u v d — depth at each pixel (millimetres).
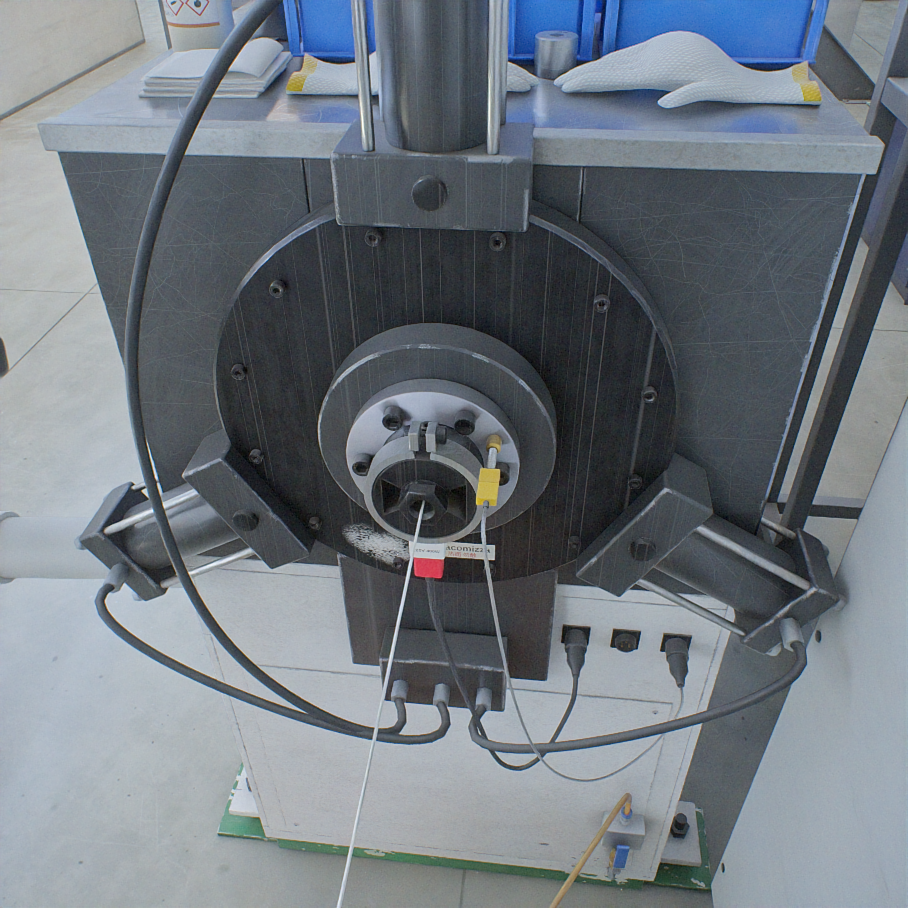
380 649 1020
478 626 970
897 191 1297
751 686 1746
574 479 798
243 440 818
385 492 710
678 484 774
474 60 570
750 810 1132
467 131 597
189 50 829
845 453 2368
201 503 869
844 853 806
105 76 5894
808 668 940
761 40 768
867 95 5149
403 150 604
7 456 2405
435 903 1407
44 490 2282
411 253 671
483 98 595
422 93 574
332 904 1408
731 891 1201
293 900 1414
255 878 1444
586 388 732
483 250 662
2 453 2417
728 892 1217
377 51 627
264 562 890
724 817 1520
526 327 701
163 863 1466
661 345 696
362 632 1003
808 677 938
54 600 1961
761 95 688
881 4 7651
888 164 3244
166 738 1665
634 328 689
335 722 893
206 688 1759
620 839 1225
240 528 851
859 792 780
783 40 766
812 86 679
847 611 837
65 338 2945
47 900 1419
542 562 874
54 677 1786
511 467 721
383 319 713
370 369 701
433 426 661
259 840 1497
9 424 2532
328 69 757
